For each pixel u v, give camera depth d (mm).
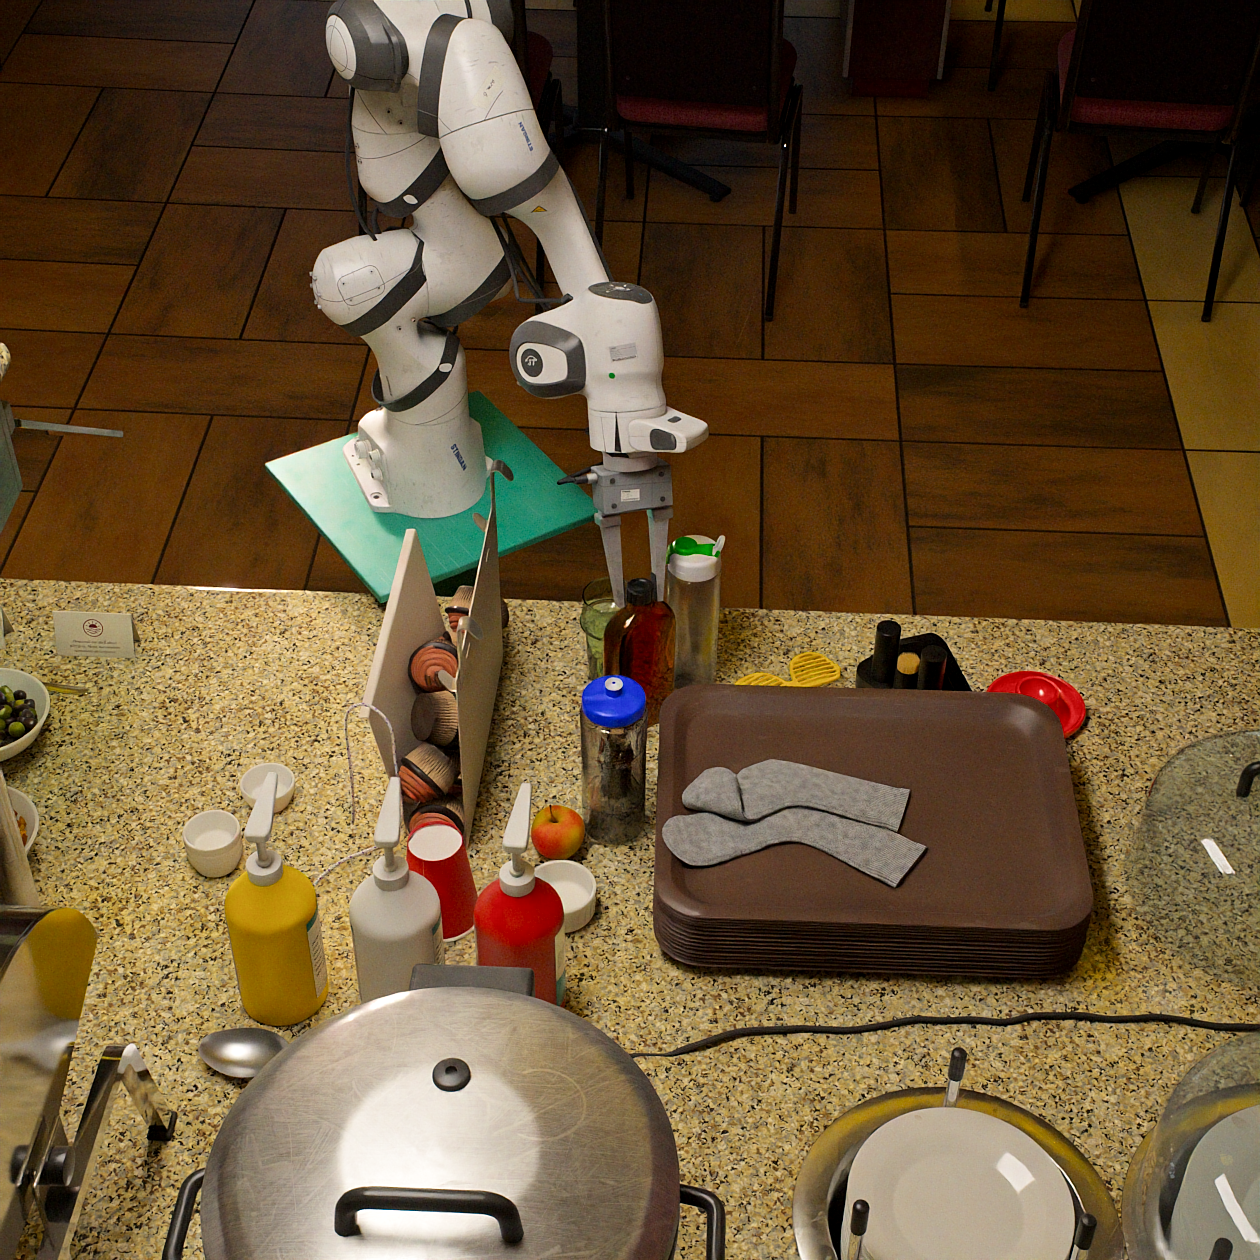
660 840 2142
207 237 5011
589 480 2234
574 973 2127
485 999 1726
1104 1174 1950
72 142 5361
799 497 4235
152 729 2402
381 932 1967
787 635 2538
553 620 2557
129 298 4796
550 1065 1668
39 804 2309
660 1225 1581
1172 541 4129
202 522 4156
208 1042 2041
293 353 4630
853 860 2135
